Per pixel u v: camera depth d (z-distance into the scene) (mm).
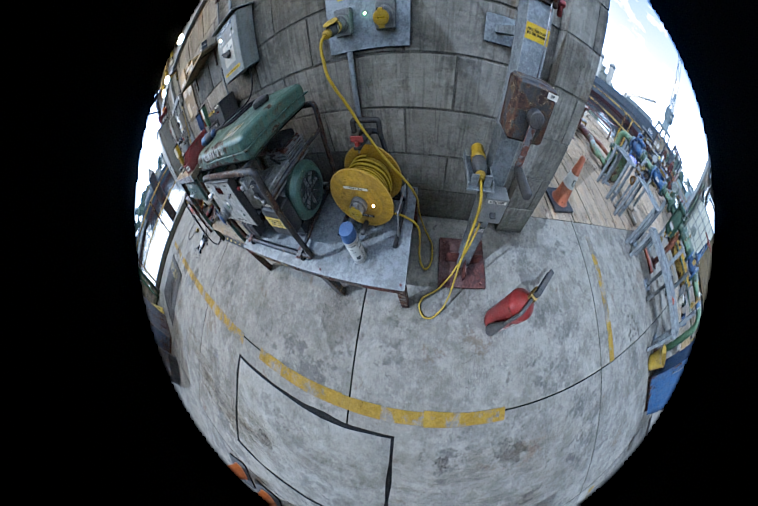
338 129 830
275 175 534
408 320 897
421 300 954
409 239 831
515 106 322
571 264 1071
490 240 1191
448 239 1174
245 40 298
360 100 721
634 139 1034
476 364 763
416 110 749
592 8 184
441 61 582
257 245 749
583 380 578
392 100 720
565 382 612
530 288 992
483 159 504
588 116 3724
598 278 977
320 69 590
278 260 718
